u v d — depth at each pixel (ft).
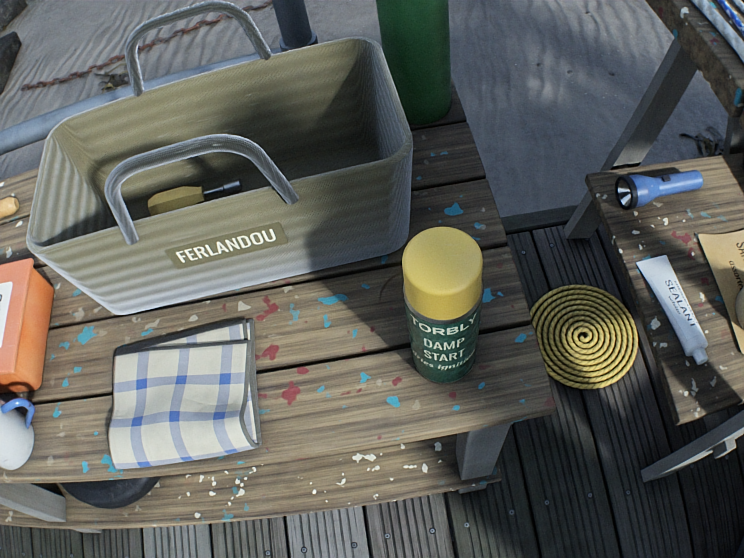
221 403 1.941
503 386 1.917
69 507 3.093
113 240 1.764
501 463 3.420
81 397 2.106
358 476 3.046
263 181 2.436
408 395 1.943
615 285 3.905
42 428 2.022
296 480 3.070
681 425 3.356
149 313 2.221
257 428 1.916
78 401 2.065
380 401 1.944
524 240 4.173
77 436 1.993
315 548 3.292
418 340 1.709
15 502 2.591
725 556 2.848
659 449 3.307
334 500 2.994
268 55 2.036
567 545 3.114
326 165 2.437
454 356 1.743
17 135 2.712
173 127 2.204
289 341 2.093
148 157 1.468
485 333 2.067
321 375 2.014
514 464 3.406
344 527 3.339
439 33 2.134
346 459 3.100
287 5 2.382
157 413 1.911
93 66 10.927
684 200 3.146
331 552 3.270
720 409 2.536
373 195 1.849
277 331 2.118
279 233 1.926
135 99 2.056
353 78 2.185
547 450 3.421
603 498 3.220
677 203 3.141
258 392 2.009
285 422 1.944
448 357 1.742
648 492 3.186
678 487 3.163
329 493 3.016
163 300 2.173
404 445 3.102
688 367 2.662
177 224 1.768
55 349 2.192
